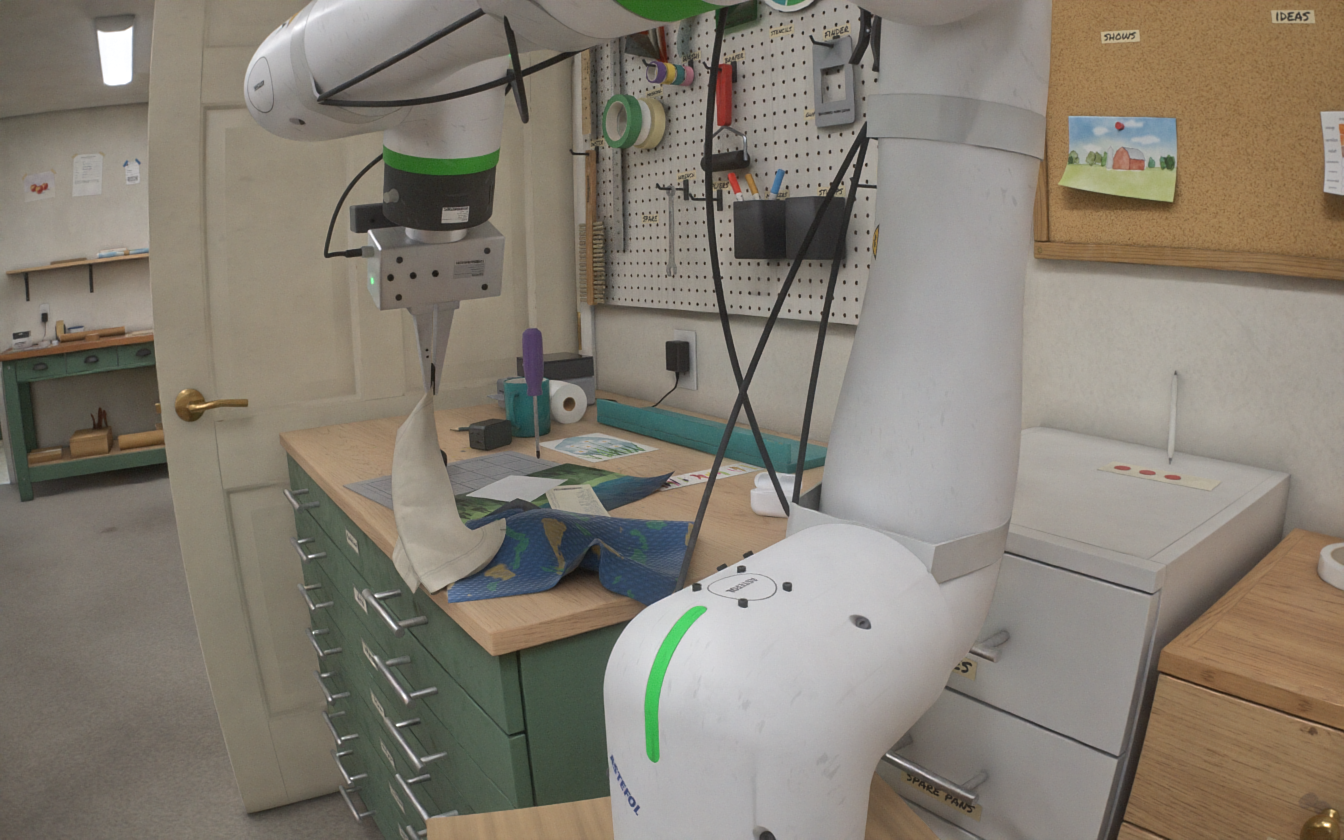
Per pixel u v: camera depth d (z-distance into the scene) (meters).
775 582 0.417
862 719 0.383
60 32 2.961
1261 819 0.489
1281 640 0.549
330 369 1.730
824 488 0.541
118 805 1.645
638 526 0.939
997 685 0.708
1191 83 0.815
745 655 0.365
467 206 0.720
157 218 1.458
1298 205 0.735
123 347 4.484
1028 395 1.099
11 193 4.334
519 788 0.788
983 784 0.726
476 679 0.822
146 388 5.109
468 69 0.646
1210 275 0.855
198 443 1.573
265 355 1.640
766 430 1.540
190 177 1.485
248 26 1.497
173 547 3.543
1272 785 0.484
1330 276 0.712
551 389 1.638
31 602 2.782
